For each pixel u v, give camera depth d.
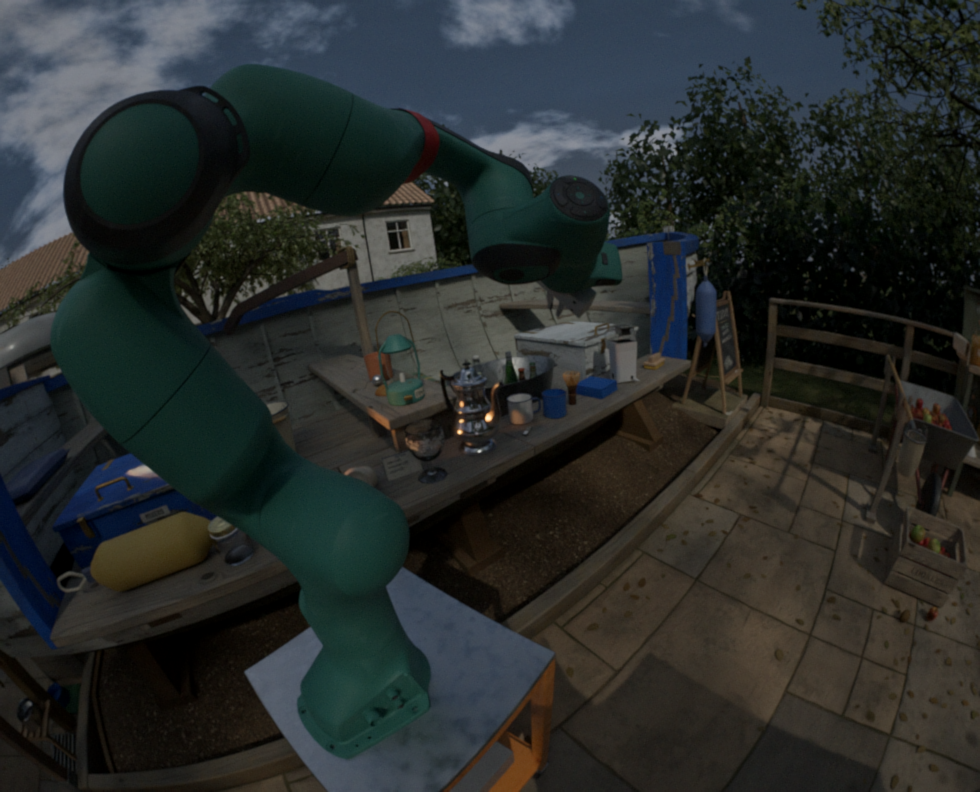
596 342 1.547
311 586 0.287
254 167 0.200
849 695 0.500
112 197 0.104
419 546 1.692
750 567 1.272
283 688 0.437
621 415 2.421
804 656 0.768
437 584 1.479
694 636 1.066
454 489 0.884
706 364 2.737
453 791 0.538
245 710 0.914
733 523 1.565
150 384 0.182
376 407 1.143
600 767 0.711
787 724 0.569
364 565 0.264
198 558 0.632
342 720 0.344
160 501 0.743
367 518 0.276
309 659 0.496
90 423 1.352
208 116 0.128
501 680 0.442
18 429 0.851
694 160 11.152
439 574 1.521
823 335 2.066
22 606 0.313
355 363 1.901
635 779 0.636
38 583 0.397
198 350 0.218
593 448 2.348
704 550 1.460
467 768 0.334
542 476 2.140
